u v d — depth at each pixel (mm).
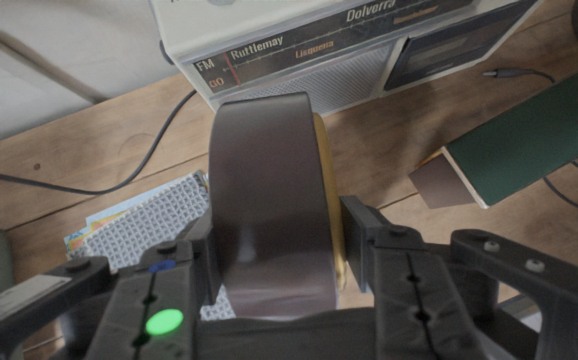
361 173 315
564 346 50
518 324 68
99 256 72
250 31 161
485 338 66
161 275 52
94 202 323
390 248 68
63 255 313
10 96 308
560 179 304
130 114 342
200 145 331
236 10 158
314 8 161
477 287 68
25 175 333
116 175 328
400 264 52
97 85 340
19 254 315
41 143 340
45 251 315
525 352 61
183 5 161
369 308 51
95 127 341
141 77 354
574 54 331
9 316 50
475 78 331
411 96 330
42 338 297
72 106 356
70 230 318
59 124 344
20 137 343
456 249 71
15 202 327
